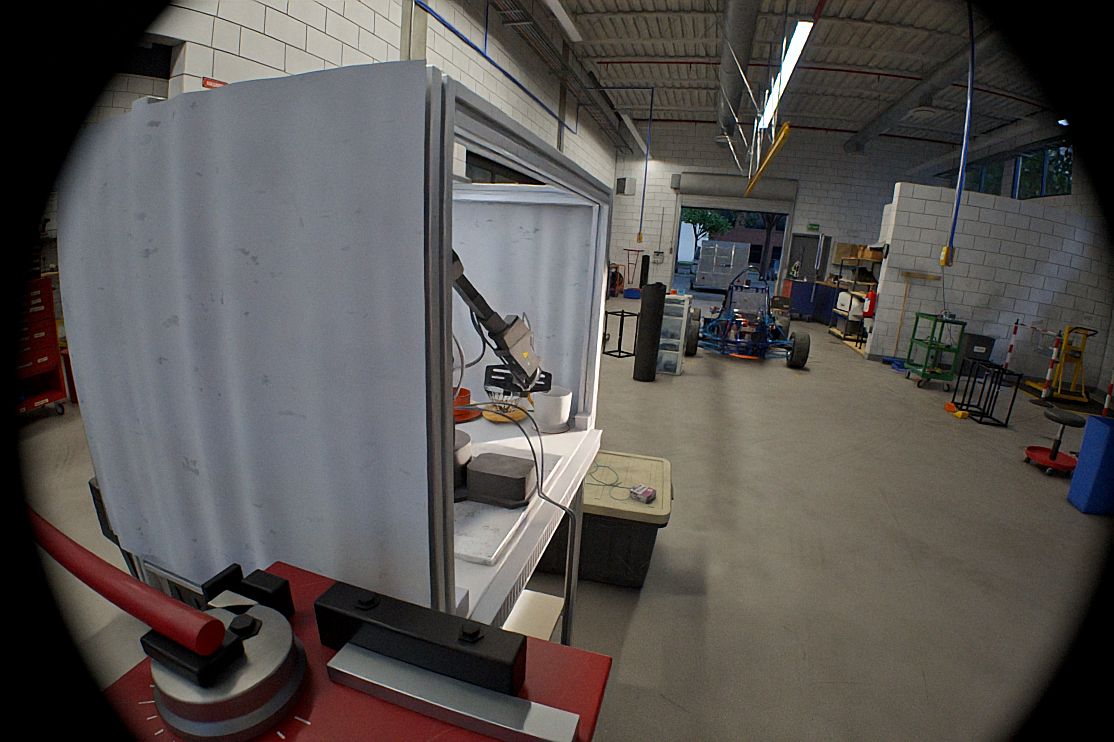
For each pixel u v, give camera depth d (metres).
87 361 0.563
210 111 0.420
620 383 4.863
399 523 0.493
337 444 0.475
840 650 1.618
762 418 4.086
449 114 0.406
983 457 3.491
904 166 12.114
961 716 1.307
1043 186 7.905
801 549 2.233
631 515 1.753
